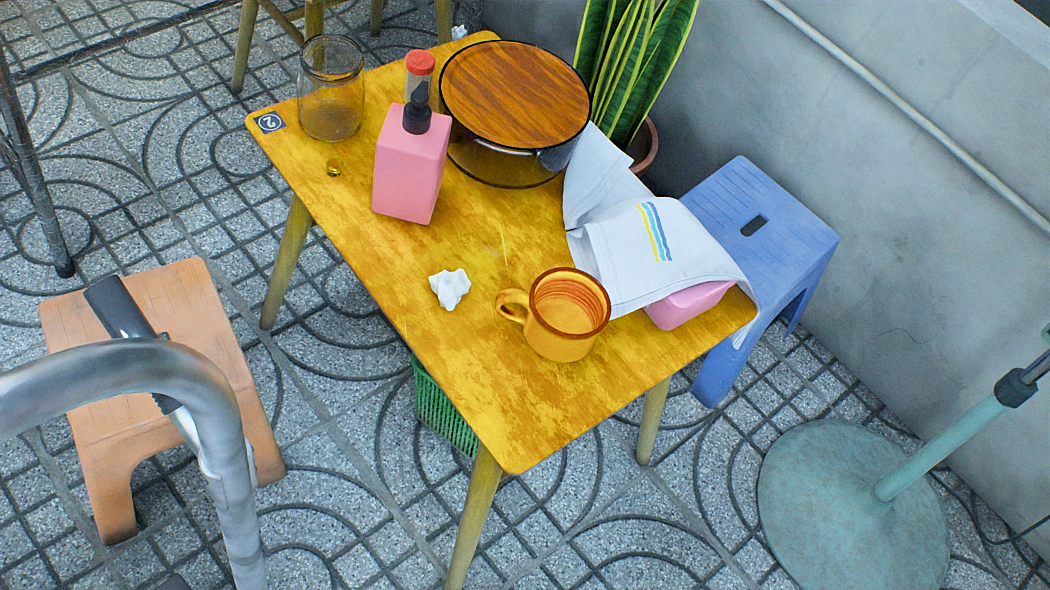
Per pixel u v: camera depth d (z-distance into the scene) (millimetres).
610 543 1490
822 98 1549
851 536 1532
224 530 761
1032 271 1391
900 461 1654
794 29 1527
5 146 1456
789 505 1556
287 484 1440
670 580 1472
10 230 1606
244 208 1736
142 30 1670
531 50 1252
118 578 1306
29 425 434
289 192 1780
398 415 1549
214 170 1775
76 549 1317
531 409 1035
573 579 1442
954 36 1316
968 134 1371
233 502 704
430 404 1461
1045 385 1464
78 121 1779
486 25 2191
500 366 1060
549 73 1237
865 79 1449
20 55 1850
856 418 1732
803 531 1531
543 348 1064
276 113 1219
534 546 1462
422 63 1223
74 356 453
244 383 1222
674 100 1823
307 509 1423
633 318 1138
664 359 1111
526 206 1211
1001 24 1270
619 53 1505
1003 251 1415
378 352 1612
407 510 1455
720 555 1515
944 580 1567
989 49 1284
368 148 1215
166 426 1191
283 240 1369
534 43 2080
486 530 1462
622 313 1085
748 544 1536
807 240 1524
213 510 1393
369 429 1524
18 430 429
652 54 1608
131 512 1295
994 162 1359
